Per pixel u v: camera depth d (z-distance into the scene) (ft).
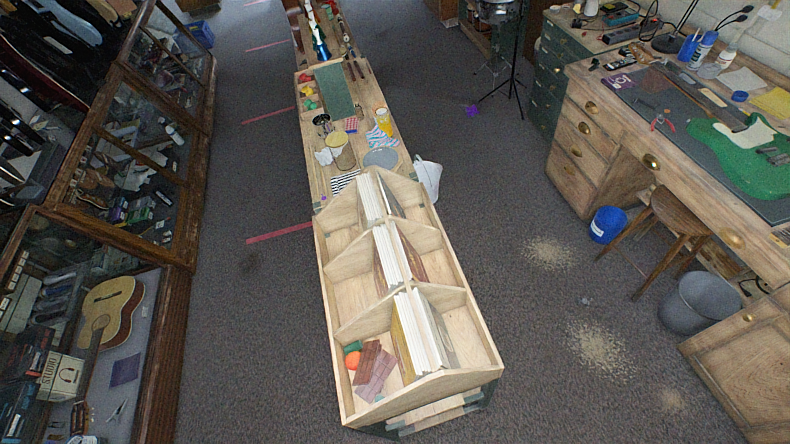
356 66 7.045
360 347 3.910
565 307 6.419
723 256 5.501
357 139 5.795
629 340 5.943
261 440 5.797
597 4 6.535
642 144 4.816
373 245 3.892
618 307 6.291
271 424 5.920
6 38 6.405
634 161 5.944
